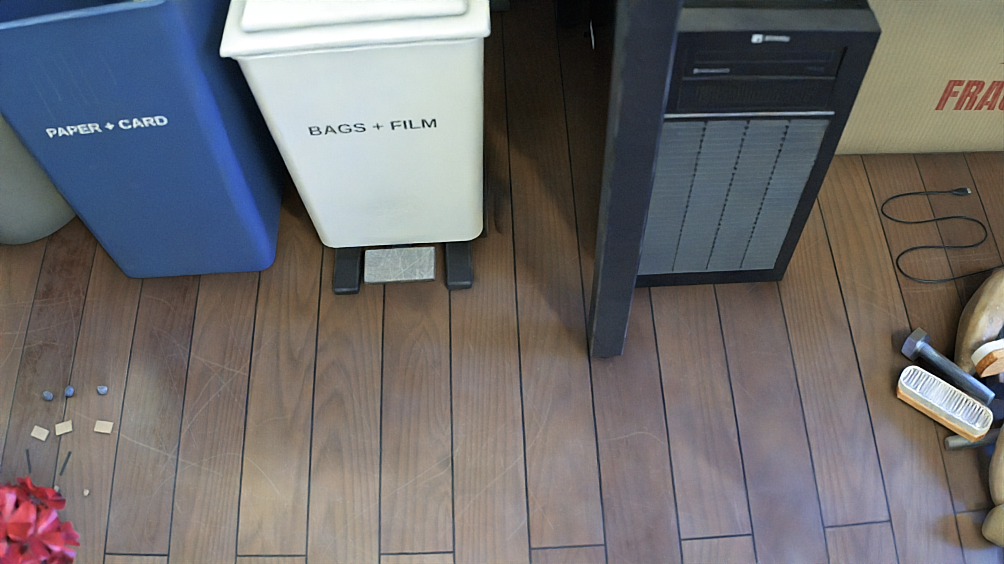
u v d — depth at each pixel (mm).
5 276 1229
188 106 909
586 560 1021
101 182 1013
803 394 1112
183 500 1063
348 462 1085
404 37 846
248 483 1073
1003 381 1068
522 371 1138
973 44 1088
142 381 1142
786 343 1147
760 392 1115
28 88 858
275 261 1226
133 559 1027
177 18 809
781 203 1022
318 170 1038
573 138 1316
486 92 1363
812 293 1182
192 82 882
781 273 1152
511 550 1029
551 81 1371
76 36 802
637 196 846
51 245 1253
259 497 1065
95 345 1170
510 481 1069
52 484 1073
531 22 1436
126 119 918
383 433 1102
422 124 973
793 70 832
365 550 1032
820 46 802
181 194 1047
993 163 1284
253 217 1117
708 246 1097
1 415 1121
